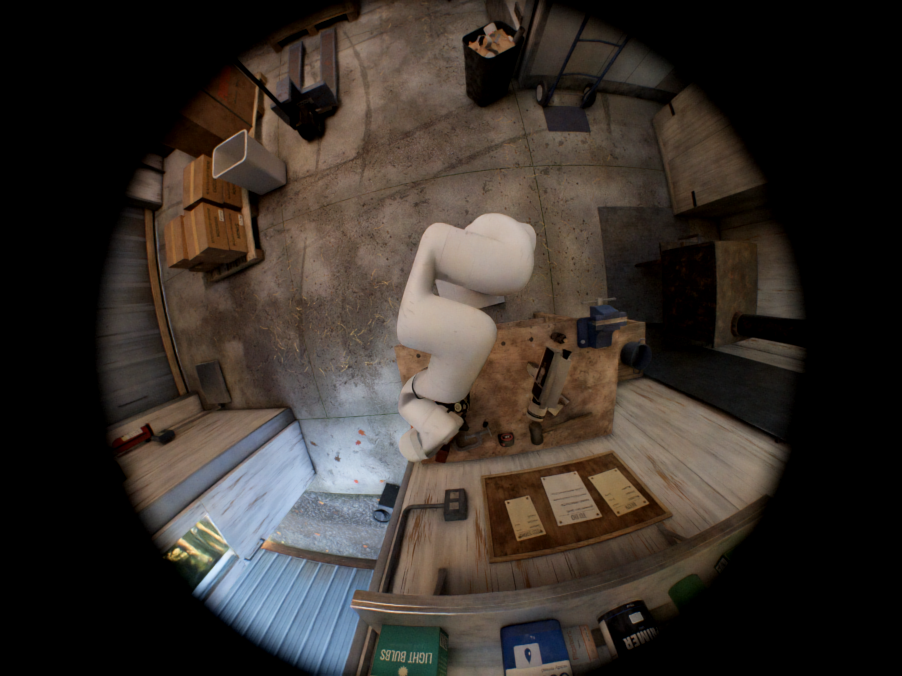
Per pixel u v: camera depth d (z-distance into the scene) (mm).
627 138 1348
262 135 1440
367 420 1961
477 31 853
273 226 1631
